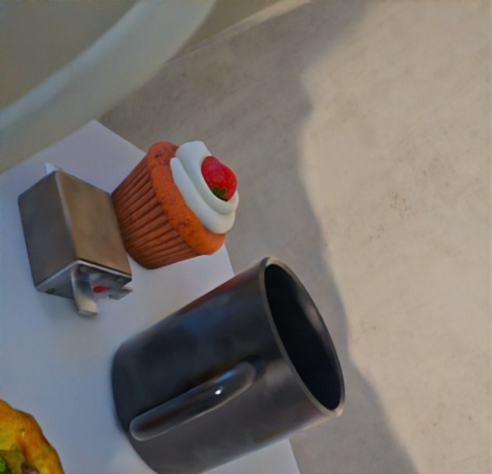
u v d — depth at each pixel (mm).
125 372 313
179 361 297
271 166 1321
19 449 219
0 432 217
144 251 391
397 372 1096
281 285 343
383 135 1219
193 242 378
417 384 1074
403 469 1049
